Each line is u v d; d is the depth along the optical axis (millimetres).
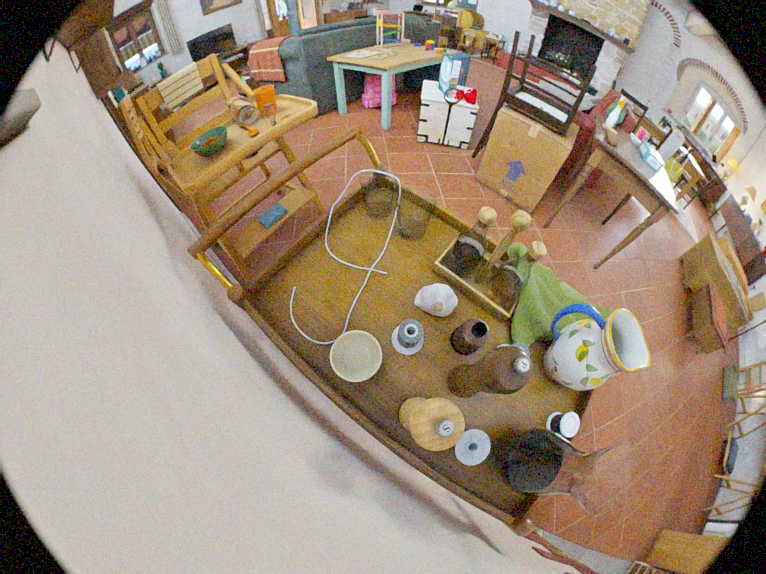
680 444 694
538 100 1070
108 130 350
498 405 360
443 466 322
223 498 80
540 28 2294
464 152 1656
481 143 1329
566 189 1562
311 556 80
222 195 1462
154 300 186
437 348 401
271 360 470
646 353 219
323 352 395
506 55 2847
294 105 581
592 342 265
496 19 3097
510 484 245
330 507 146
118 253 159
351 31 1341
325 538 104
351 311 426
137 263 196
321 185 1466
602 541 548
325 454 249
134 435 62
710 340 777
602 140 700
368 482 254
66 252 72
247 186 1488
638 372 968
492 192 1474
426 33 1845
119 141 470
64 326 52
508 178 1326
